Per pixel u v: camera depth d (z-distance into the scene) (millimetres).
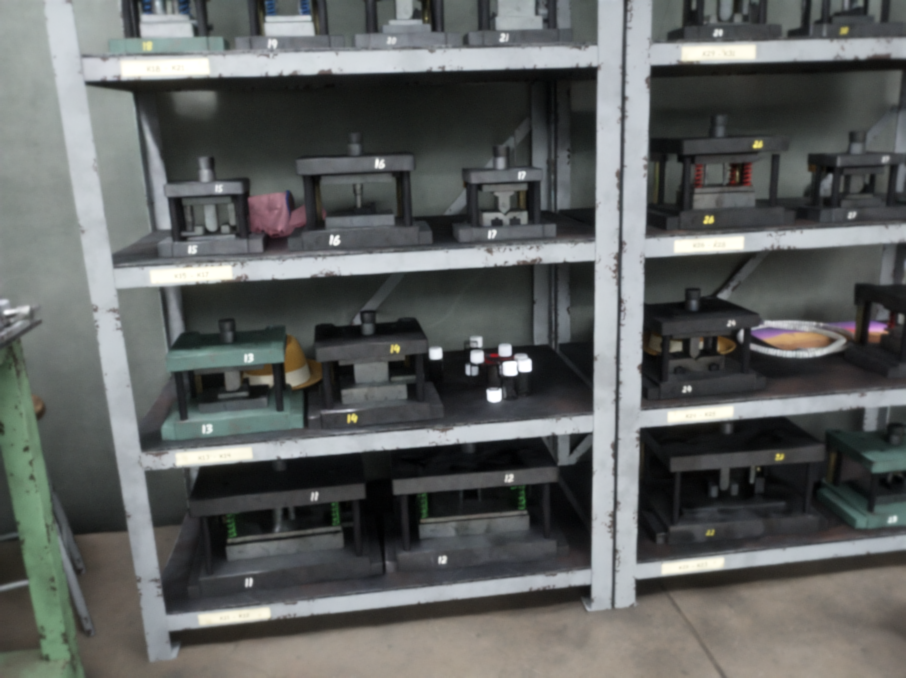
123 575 2192
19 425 1438
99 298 1603
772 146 1768
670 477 2392
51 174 2150
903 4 2350
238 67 1531
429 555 1932
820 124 2411
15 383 1417
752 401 1875
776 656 1773
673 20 2271
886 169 2478
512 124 2284
